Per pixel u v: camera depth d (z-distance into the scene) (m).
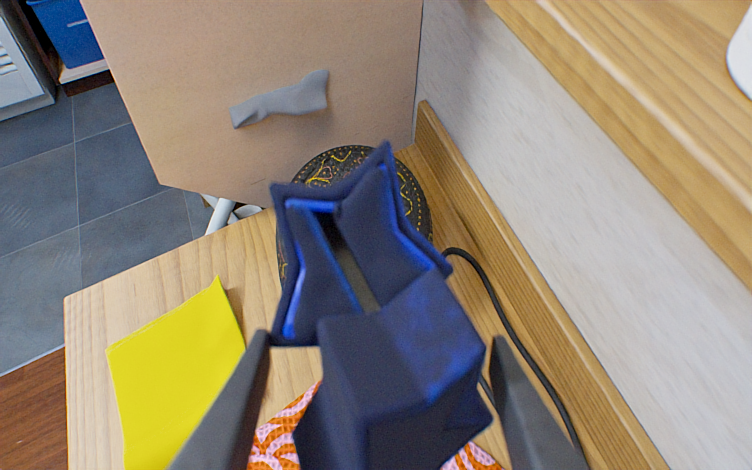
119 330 0.485
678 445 0.351
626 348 0.375
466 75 0.492
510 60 0.417
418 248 0.133
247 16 0.442
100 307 0.499
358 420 0.096
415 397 0.105
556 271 0.436
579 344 0.416
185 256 0.535
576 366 0.421
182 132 0.485
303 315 0.122
